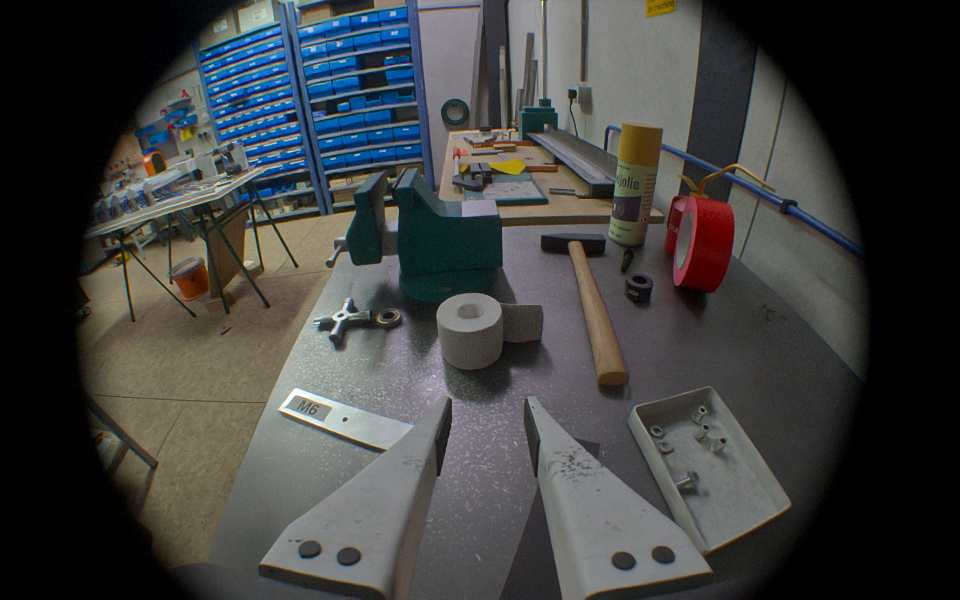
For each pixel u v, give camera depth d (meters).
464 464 0.257
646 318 0.385
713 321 0.372
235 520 0.211
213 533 0.905
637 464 0.242
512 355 0.351
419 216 0.398
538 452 0.104
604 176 0.794
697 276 0.374
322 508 0.065
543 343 0.363
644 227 0.514
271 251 2.777
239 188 3.387
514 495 0.233
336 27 2.208
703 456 0.235
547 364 0.338
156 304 2.233
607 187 0.801
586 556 0.052
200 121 2.873
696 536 0.173
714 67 0.478
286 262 2.557
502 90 2.833
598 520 0.062
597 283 0.450
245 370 1.583
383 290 0.464
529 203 0.789
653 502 0.215
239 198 3.144
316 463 0.258
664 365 0.323
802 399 0.262
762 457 0.225
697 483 0.210
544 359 0.344
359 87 2.630
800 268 0.395
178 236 3.663
